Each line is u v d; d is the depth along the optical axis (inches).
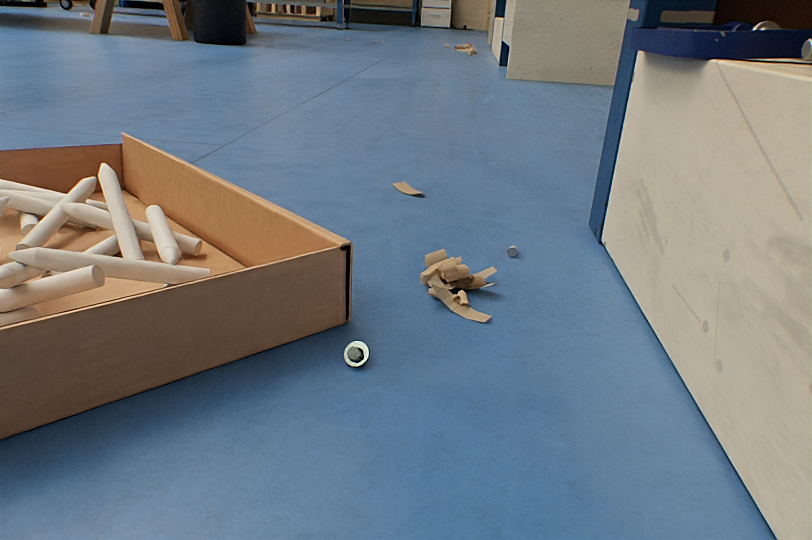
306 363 13.95
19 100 43.21
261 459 10.96
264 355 14.16
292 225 16.26
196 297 12.61
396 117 46.32
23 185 21.20
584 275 19.70
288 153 33.24
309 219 23.27
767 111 11.17
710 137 13.53
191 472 10.57
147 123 38.53
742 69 12.32
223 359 13.61
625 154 20.14
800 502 9.16
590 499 10.51
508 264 20.20
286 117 43.54
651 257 16.64
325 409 12.40
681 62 15.79
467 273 17.75
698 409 13.17
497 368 14.21
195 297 12.59
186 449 11.09
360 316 16.21
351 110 48.18
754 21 20.42
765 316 10.57
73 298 15.98
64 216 19.37
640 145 18.59
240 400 12.53
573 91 69.68
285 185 27.40
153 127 37.50
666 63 16.95
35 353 10.89
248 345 13.93
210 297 12.83
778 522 9.68
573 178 31.65
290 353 14.30
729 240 12.16
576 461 11.39
